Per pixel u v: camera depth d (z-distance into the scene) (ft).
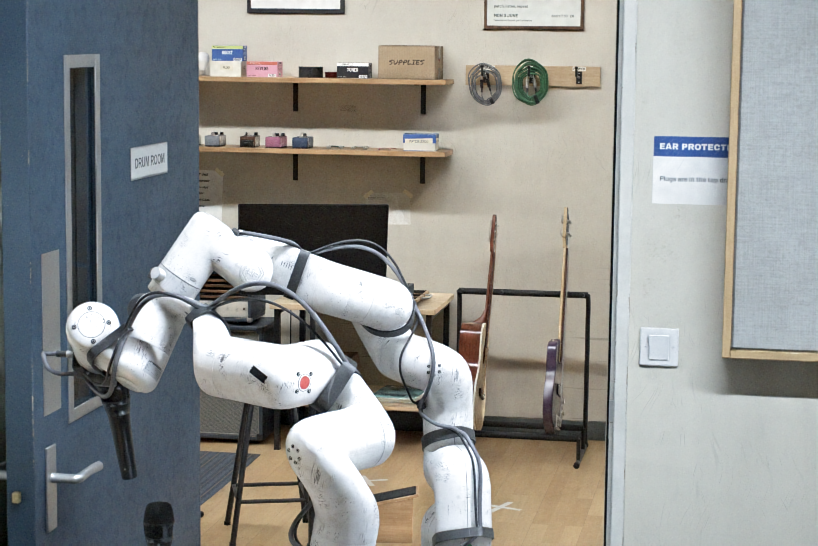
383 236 20.125
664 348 13.524
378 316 9.807
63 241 11.313
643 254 13.513
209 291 27.139
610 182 27.252
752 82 12.913
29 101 10.705
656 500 13.725
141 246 12.762
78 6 11.425
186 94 13.649
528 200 27.515
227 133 28.255
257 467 25.810
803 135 12.893
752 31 12.869
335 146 27.827
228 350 8.083
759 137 12.952
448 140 27.627
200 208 28.483
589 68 27.040
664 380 13.601
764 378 13.461
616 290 13.580
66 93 11.250
